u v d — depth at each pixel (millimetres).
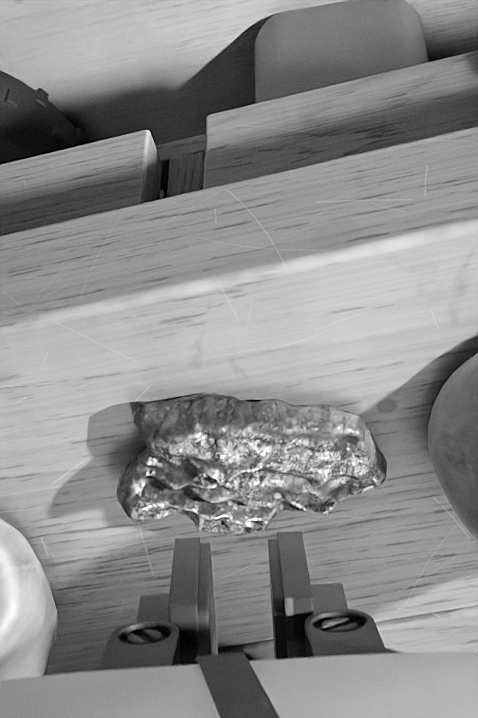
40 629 423
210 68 1085
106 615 457
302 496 395
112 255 384
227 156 511
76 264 386
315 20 1020
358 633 238
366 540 432
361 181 377
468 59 513
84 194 518
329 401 392
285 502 397
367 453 387
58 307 374
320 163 389
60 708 197
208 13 1053
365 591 448
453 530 428
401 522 426
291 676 204
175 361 382
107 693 202
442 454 383
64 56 1078
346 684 199
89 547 434
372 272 361
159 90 1098
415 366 383
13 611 411
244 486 389
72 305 373
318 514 424
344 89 522
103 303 370
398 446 404
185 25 1060
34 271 389
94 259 385
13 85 1052
